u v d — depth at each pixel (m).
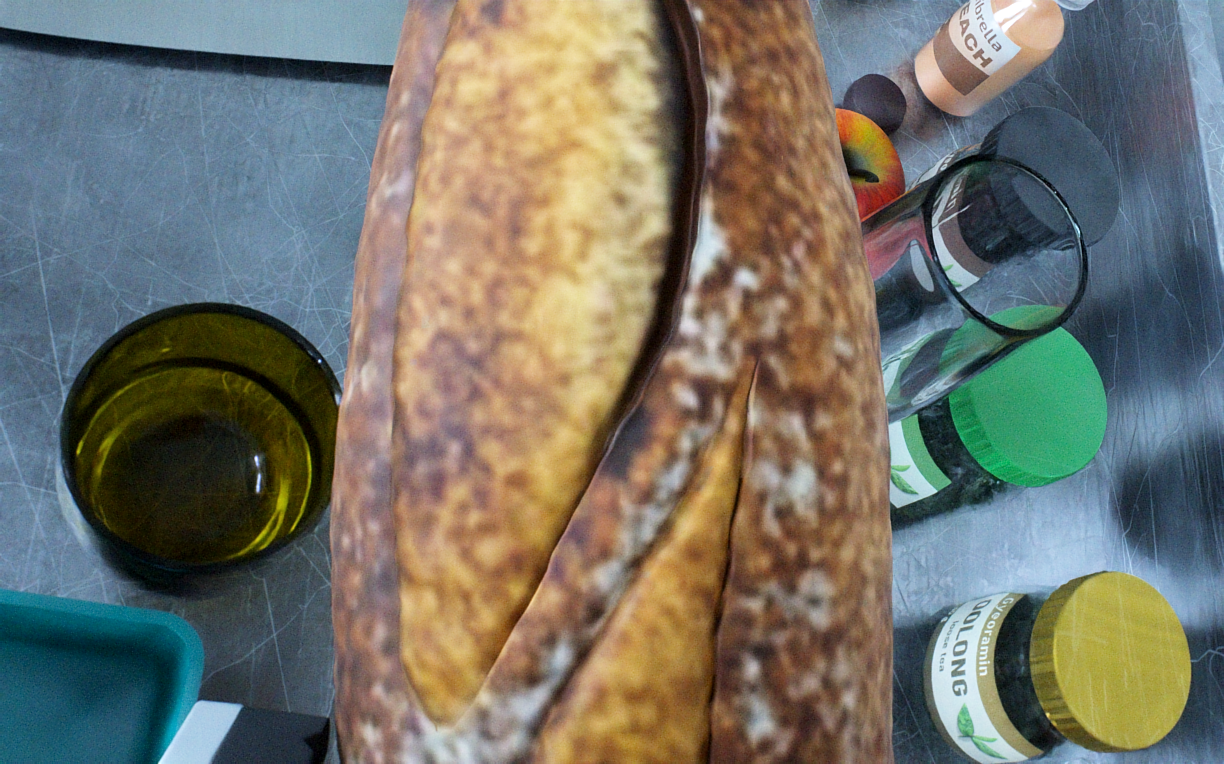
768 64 0.157
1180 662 0.466
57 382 0.408
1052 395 0.488
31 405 0.401
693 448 0.139
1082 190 0.541
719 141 0.149
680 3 0.158
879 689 0.150
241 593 0.411
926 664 0.502
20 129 0.434
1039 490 0.590
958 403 0.478
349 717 0.137
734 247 0.145
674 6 0.160
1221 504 0.537
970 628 0.489
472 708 0.129
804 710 0.139
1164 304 0.595
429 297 0.140
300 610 0.418
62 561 0.388
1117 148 0.649
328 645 0.418
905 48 0.662
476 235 0.141
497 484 0.133
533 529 0.133
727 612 0.136
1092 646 0.450
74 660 0.375
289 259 0.465
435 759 0.130
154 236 0.443
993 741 0.471
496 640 0.131
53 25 0.447
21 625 0.350
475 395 0.136
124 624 0.345
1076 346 0.504
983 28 0.607
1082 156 0.549
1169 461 0.570
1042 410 0.483
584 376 0.137
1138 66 0.647
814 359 0.149
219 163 0.466
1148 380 0.594
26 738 0.361
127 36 0.459
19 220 0.422
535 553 0.133
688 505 0.137
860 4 0.660
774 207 0.151
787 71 0.160
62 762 0.363
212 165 0.464
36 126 0.437
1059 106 0.699
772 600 0.139
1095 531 0.596
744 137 0.151
